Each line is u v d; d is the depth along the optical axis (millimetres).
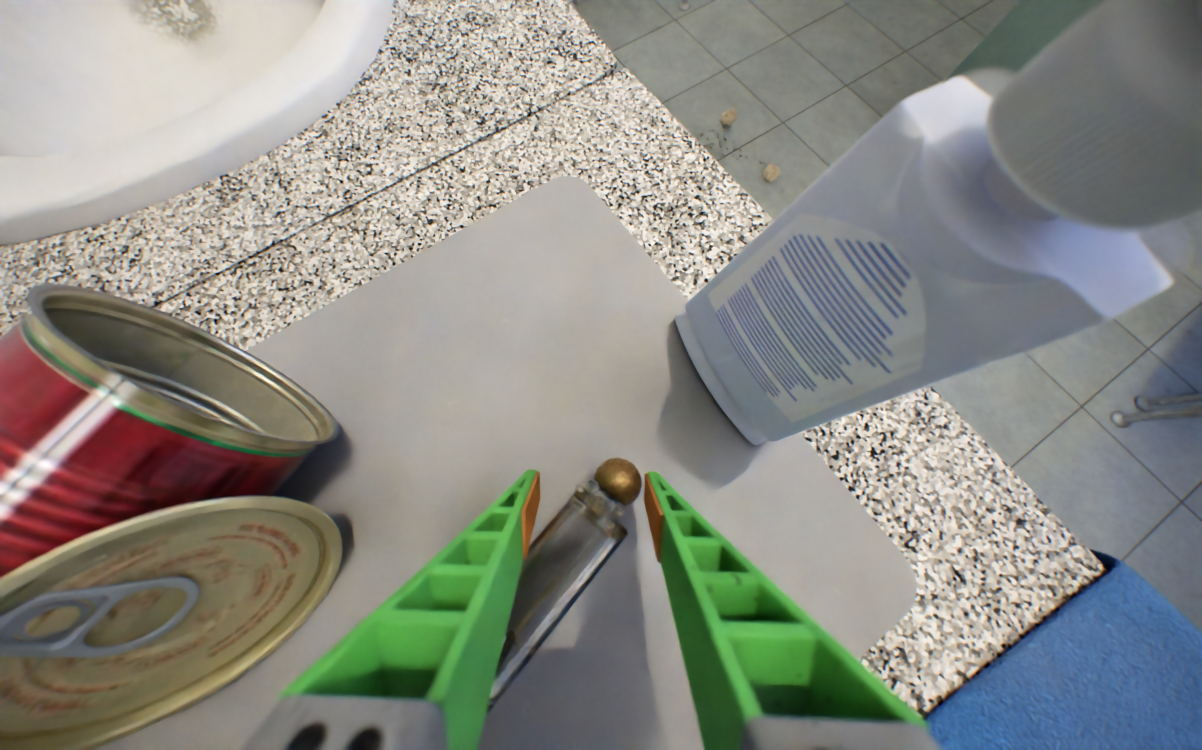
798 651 64
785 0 1421
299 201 210
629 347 184
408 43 242
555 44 242
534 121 225
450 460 170
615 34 1375
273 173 215
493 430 173
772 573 157
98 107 367
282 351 184
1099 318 60
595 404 176
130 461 97
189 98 399
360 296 191
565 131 223
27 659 96
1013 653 149
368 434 173
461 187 212
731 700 54
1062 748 139
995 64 832
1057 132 51
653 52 1350
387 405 176
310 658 149
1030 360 1041
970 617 155
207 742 142
